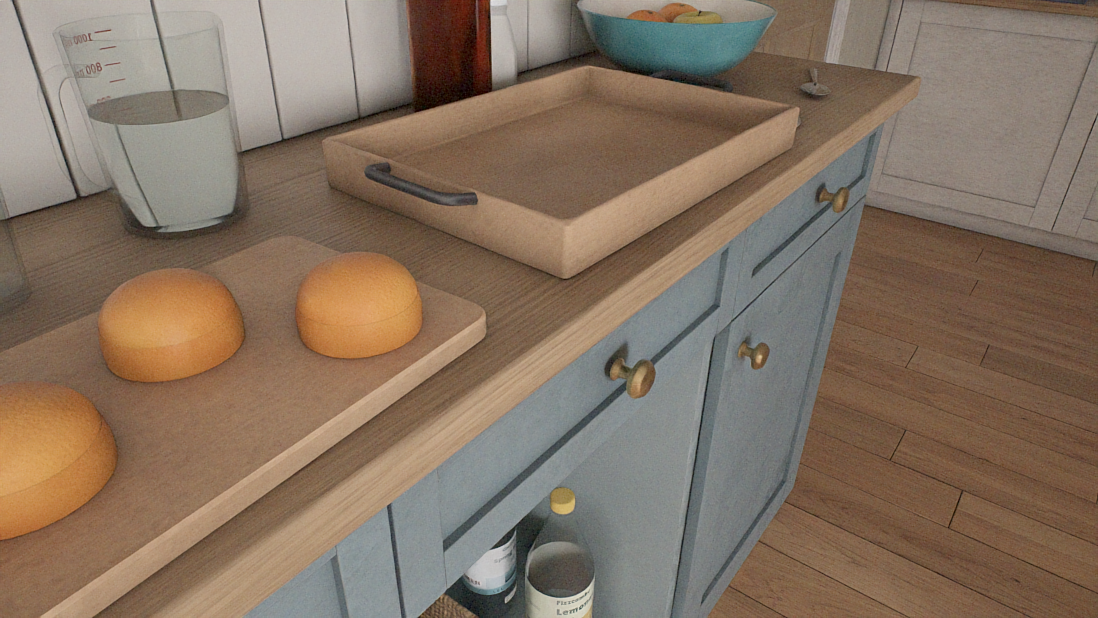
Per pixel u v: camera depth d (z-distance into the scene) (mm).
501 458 539
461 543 516
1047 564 1458
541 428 573
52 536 306
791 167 751
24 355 416
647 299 562
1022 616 1354
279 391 392
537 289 524
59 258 552
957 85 2598
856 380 1975
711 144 783
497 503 542
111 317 390
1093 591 1406
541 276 541
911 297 2367
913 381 1976
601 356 617
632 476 1019
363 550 429
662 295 659
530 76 1055
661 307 686
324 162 738
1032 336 2179
